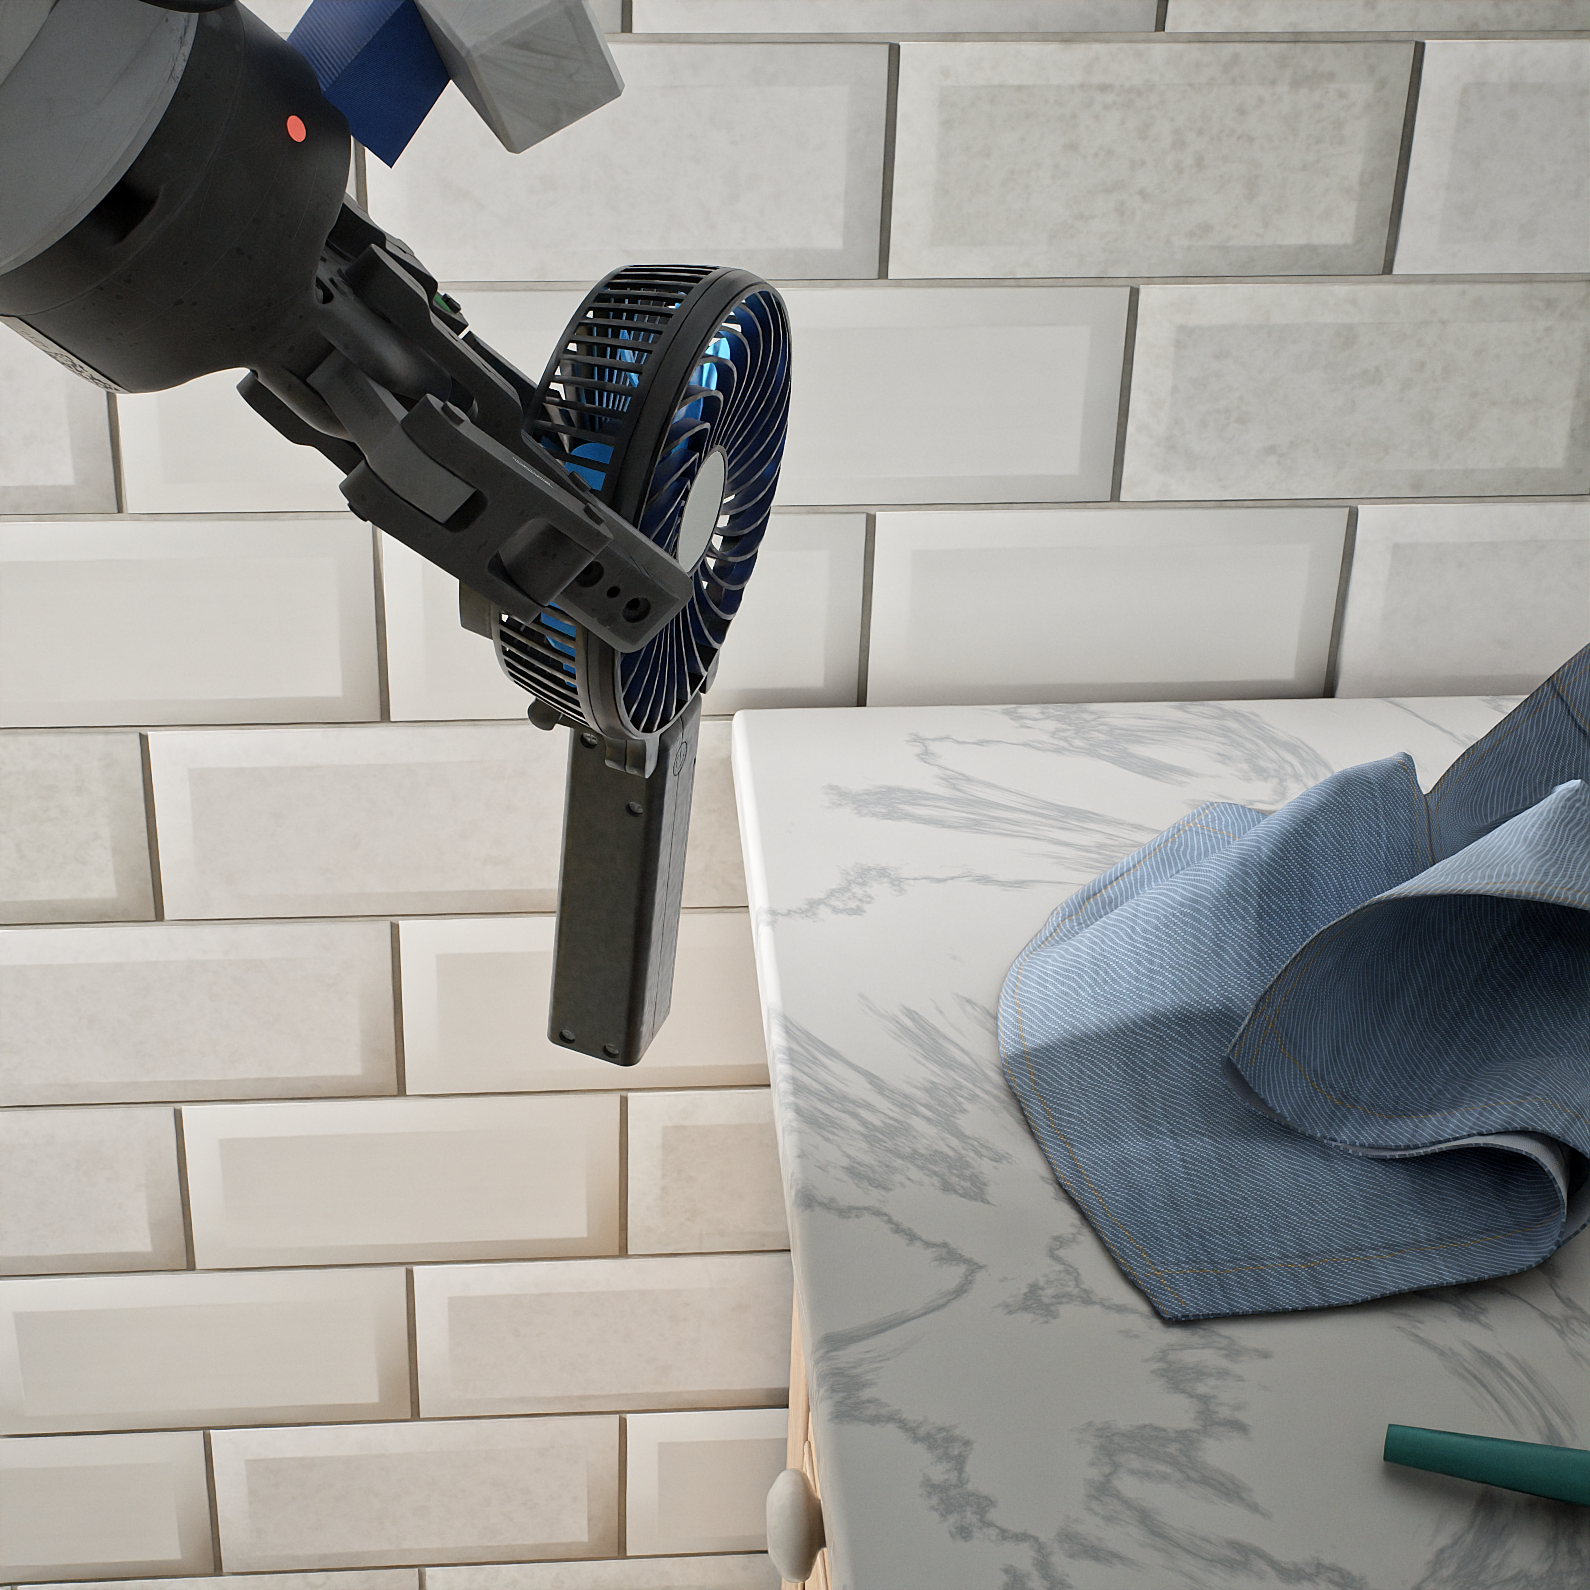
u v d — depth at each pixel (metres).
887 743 1.039
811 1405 0.819
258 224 0.618
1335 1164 0.874
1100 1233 0.850
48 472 0.996
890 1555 0.760
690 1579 1.279
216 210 0.612
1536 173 0.982
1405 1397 0.808
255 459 0.999
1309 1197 0.863
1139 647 1.062
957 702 1.070
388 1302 1.190
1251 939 0.911
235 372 0.983
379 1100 1.142
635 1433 1.236
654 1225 1.179
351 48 0.634
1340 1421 0.800
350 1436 1.225
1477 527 1.048
